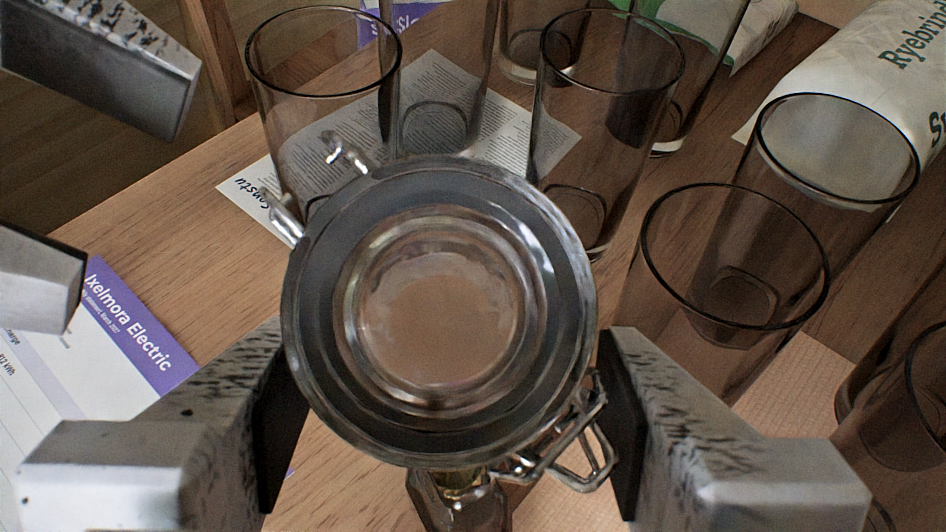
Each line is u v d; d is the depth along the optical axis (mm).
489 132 600
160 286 479
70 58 127
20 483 79
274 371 118
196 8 930
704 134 621
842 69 509
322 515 394
